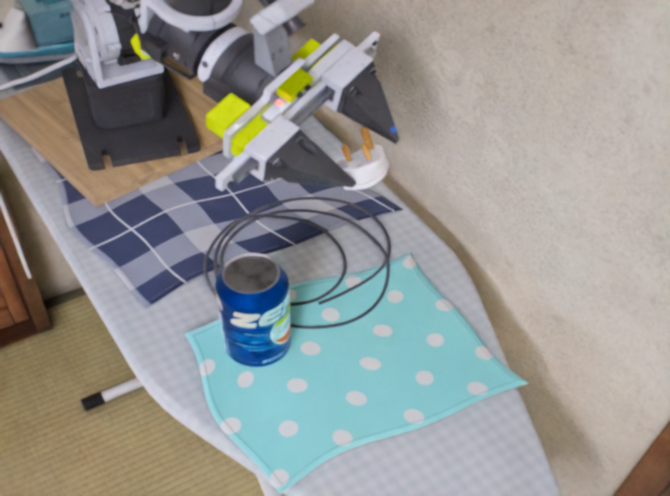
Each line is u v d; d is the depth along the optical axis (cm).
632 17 62.7
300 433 74.0
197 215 93.1
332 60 69.3
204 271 86.6
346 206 95.1
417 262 89.5
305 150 66.5
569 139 74.0
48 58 111.6
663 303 72.2
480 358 80.6
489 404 77.1
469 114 85.2
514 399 77.6
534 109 76.4
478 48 79.7
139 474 154.7
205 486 153.5
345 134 110.5
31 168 97.8
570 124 73.1
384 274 87.9
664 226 68.5
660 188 67.2
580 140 72.9
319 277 87.4
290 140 66.1
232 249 89.6
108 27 87.4
